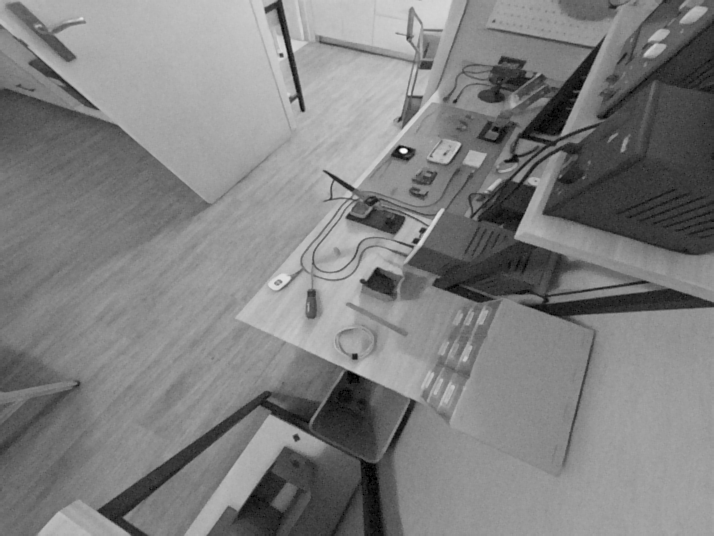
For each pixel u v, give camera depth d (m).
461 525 0.426
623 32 0.453
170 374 1.203
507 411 0.343
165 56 0.998
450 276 0.495
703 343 0.283
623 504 0.264
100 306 1.351
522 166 0.396
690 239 0.225
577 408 0.368
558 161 0.308
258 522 0.796
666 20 0.315
